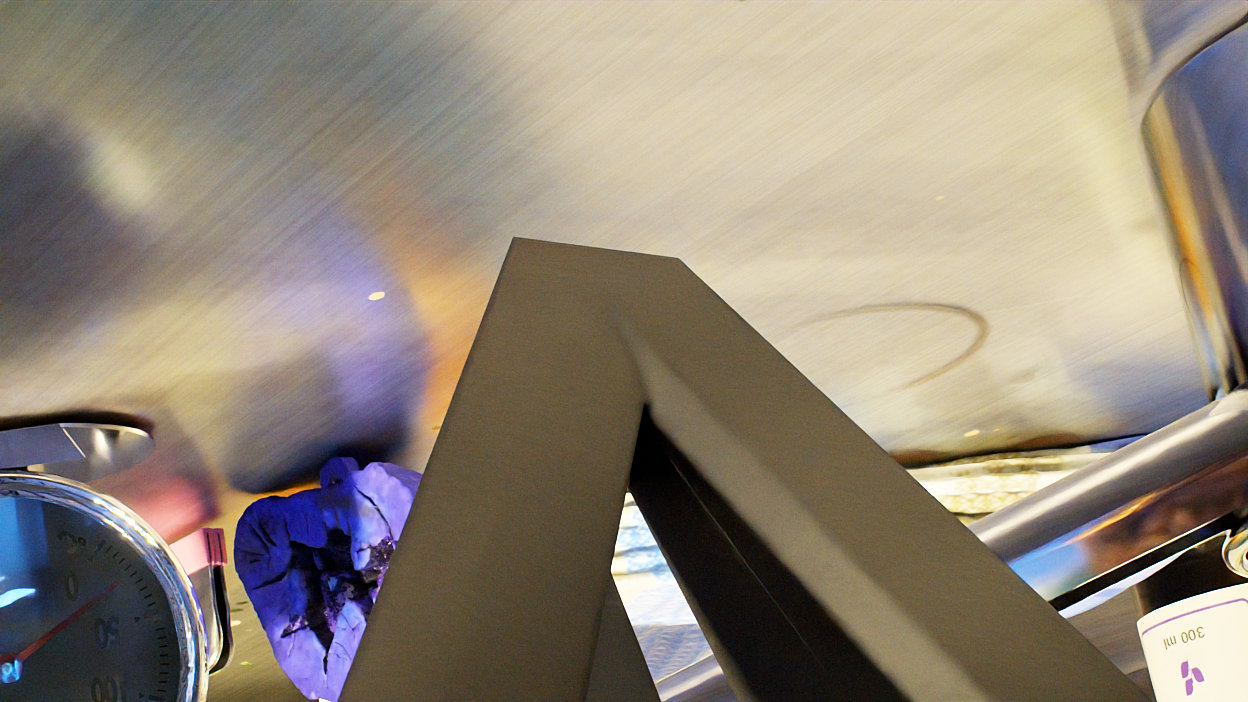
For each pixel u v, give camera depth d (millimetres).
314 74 296
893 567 104
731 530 112
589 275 131
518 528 103
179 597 402
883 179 367
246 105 301
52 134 298
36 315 356
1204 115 337
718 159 347
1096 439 554
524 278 129
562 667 96
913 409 499
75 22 272
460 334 400
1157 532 312
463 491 104
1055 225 403
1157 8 324
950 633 100
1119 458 319
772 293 410
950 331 450
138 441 416
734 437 114
